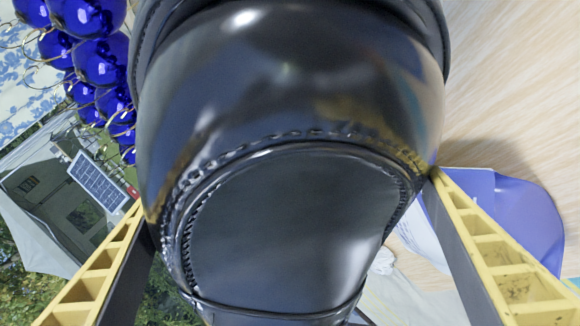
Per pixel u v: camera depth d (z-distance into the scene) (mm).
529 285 113
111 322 119
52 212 11562
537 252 389
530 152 383
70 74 893
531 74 328
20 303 15778
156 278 14589
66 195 11766
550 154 369
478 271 112
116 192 6556
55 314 118
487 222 127
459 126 421
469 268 116
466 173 396
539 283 110
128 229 150
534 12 293
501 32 320
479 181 385
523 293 114
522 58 323
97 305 117
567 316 101
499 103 368
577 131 335
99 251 137
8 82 961
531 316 100
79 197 11819
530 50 314
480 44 340
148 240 151
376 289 966
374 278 922
